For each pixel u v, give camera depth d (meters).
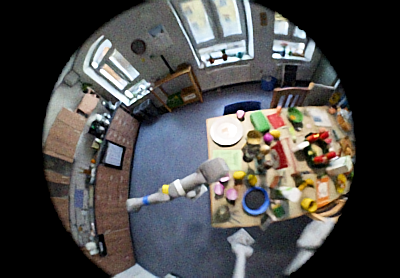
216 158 0.319
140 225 1.462
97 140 1.292
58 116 0.498
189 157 1.605
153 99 2.154
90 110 1.186
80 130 1.000
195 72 1.556
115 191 1.473
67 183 0.624
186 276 0.765
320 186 0.305
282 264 0.409
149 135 2.217
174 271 0.859
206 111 1.818
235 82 1.637
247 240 0.384
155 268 0.946
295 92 0.471
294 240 0.537
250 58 1.136
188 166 1.555
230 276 0.604
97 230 0.755
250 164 0.587
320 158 0.292
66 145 0.706
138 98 2.007
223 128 0.743
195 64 1.384
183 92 1.978
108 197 1.274
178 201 1.402
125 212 1.525
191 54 1.184
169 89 1.925
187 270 0.833
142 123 2.571
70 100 0.773
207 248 0.962
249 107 0.739
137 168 2.004
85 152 1.241
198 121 1.799
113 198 1.375
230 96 1.748
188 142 1.714
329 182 0.270
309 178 0.374
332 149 0.289
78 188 0.921
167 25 0.640
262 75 1.442
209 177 0.320
